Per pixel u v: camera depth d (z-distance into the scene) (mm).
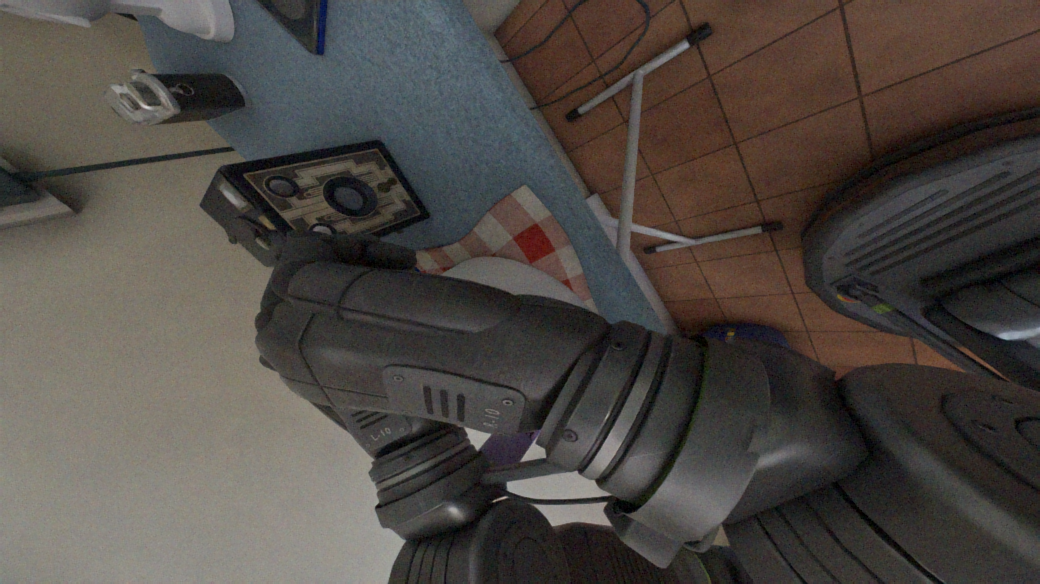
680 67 695
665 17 652
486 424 90
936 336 513
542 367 78
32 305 298
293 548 389
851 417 63
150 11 193
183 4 194
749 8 586
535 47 808
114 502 308
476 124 167
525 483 641
